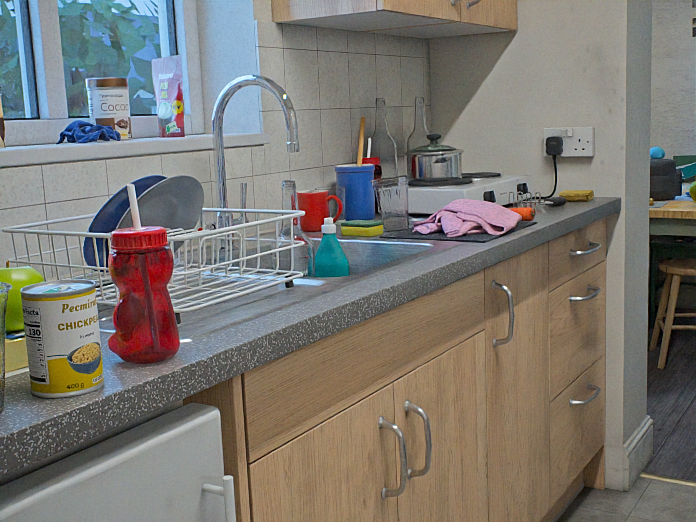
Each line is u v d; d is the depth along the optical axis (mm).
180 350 1063
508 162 2723
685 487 2705
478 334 1811
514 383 2002
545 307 2157
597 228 2504
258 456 1189
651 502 2614
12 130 1704
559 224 2092
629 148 2567
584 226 2397
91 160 1658
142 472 958
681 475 2793
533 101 2650
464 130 2784
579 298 2313
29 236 1537
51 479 866
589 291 2468
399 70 2640
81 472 889
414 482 1594
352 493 1408
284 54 2144
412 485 1588
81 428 871
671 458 2929
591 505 2612
